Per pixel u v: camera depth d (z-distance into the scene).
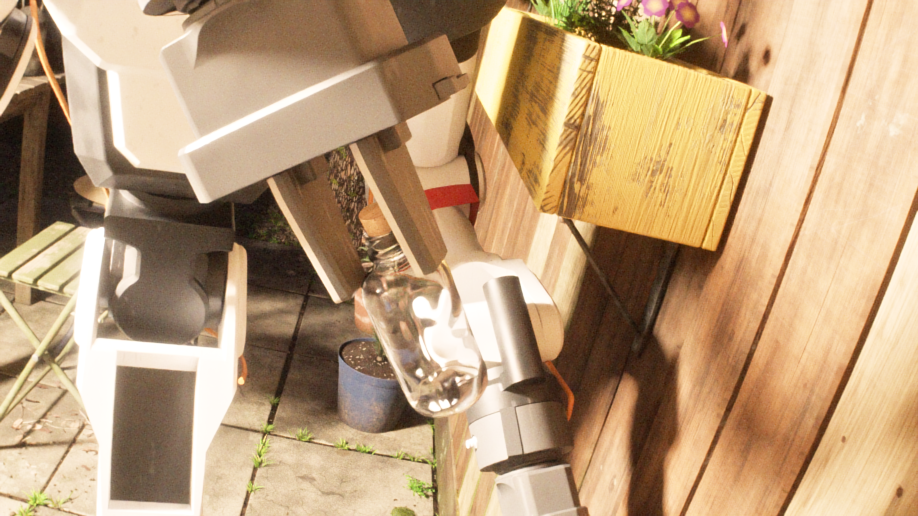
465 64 0.805
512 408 0.681
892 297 0.458
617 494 0.837
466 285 0.810
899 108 0.479
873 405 0.455
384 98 0.275
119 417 0.763
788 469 0.531
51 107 4.502
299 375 2.348
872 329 0.472
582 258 1.156
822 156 0.576
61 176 3.416
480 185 0.920
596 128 0.659
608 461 0.886
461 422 1.858
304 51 0.278
